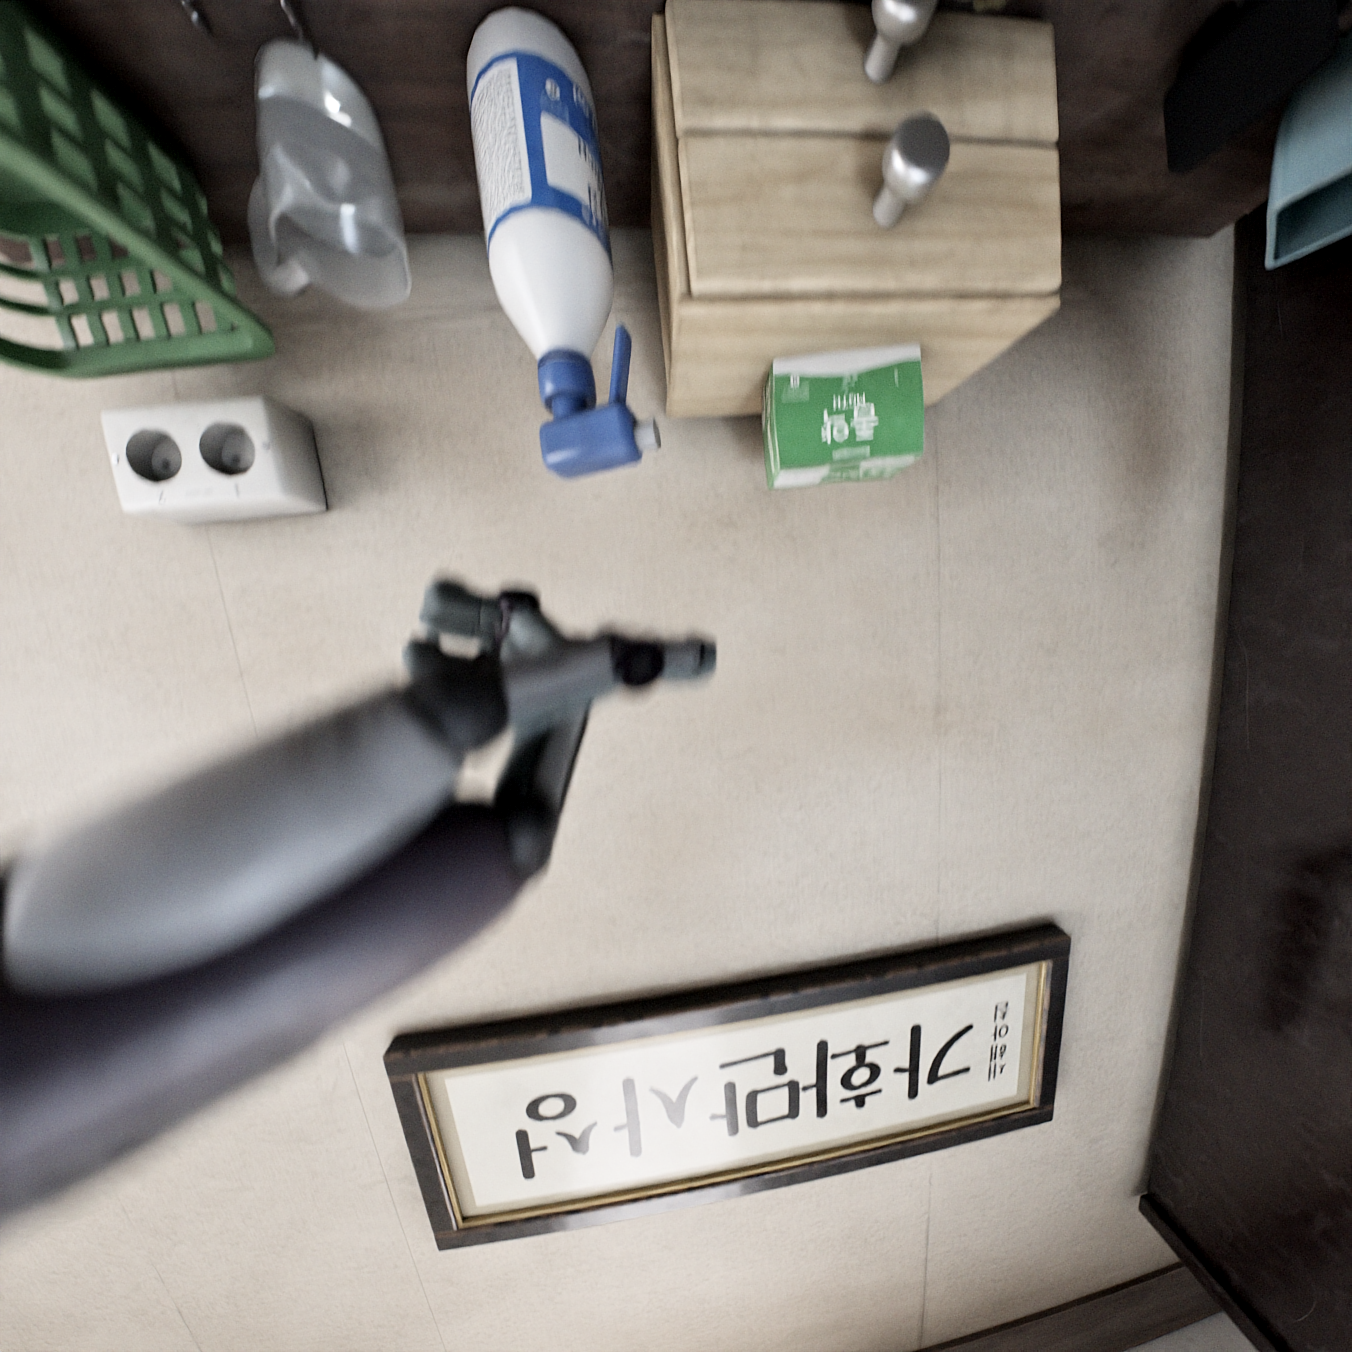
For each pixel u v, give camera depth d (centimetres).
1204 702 38.9
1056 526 34.9
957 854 38.2
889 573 34.0
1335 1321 30.1
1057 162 18.8
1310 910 32.7
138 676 29.4
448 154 22.1
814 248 18.3
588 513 31.0
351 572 30.0
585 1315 41.7
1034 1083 40.9
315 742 5.3
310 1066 34.7
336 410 28.5
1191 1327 47.7
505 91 17.1
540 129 17.4
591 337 21.4
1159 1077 45.5
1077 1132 45.2
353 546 29.7
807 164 17.8
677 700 33.6
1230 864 38.0
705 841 35.5
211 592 29.2
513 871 7.1
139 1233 35.4
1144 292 33.0
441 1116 35.0
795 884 36.9
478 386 29.2
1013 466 33.8
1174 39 19.1
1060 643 36.4
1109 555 35.8
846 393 23.3
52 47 14.7
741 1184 38.3
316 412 28.4
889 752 36.1
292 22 16.3
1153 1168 46.0
